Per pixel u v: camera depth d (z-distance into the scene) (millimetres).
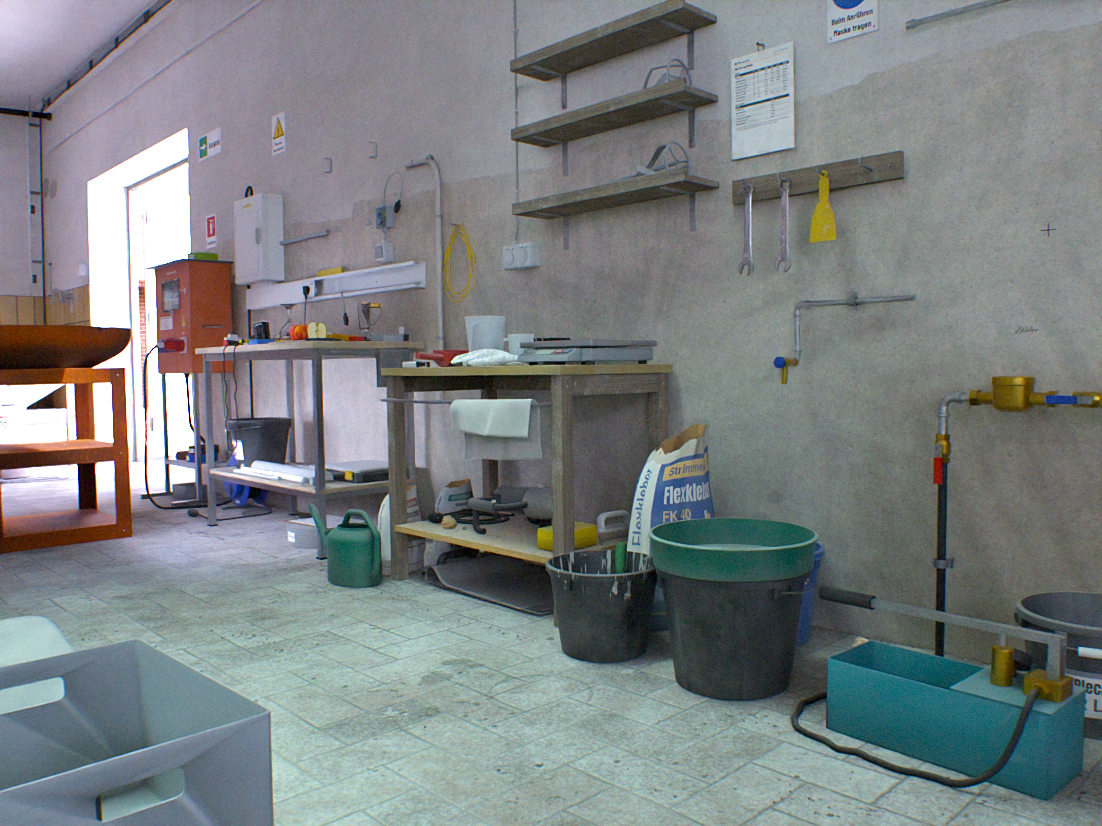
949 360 2188
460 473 3637
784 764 1628
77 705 1188
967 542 2175
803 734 1751
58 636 1548
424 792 1541
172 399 7546
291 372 4504
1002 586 2118
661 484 2479
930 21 2146
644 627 2250
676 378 2812
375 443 4088
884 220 2292
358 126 4081
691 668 1985
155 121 5910
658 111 2744
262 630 2522
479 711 1911
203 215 5385
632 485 2966
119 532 3931
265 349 3671
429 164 3642
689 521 2231
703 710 1897
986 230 2108
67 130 7396
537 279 3253
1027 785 1474
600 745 1729
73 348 3718
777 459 2559
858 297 2356
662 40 2781
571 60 2958
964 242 2147
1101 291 1933
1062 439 2007
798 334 2457
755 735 1761
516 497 2887
